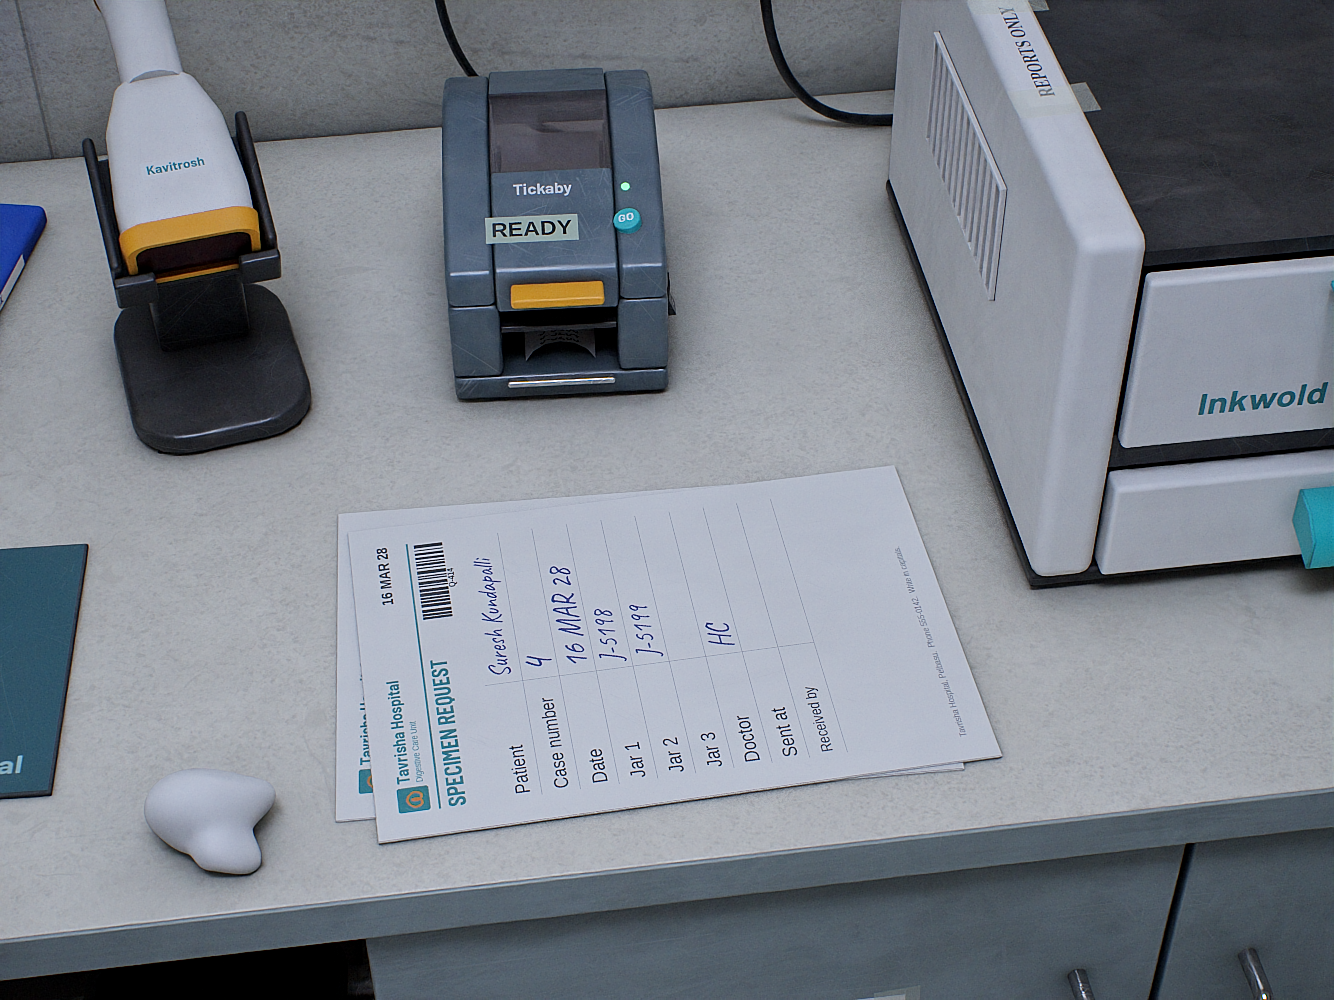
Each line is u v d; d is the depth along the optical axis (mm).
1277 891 1116
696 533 1178
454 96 1271
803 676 1103
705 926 1072
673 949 1081
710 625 1129
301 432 1244
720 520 1185
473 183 1222
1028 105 1073
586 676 1104
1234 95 1124
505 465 1222
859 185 1413
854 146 1445
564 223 1212
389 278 1347
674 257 1359
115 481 1216
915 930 1097
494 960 1068
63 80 1410
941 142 1231
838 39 1466
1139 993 1162
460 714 1086
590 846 1030
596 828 1037
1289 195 1043
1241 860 1094
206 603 1147
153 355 1270
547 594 1146
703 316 1317
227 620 1138
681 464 1222
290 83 1434
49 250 1371
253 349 1273
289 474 1219
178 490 1210
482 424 1248
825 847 1028
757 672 1105
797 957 1099
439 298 1332
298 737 1080
